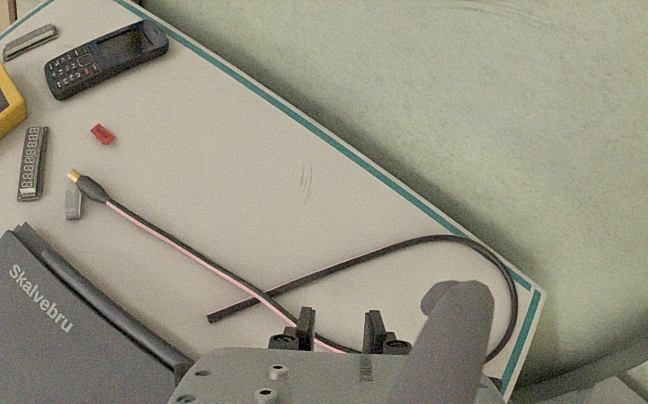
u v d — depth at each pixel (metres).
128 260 0.302
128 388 0.240
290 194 0.368
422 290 0.358
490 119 0.355
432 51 0.342
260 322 0.309
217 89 0.401
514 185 0.384
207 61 0.415
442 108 0.375
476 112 0.358
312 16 0.380
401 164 0.445
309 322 0.206
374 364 0.140
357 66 0.393
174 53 0.409
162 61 0.400
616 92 0.270
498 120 0.351
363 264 0.355
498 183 0.393
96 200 0.309
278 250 0.340
